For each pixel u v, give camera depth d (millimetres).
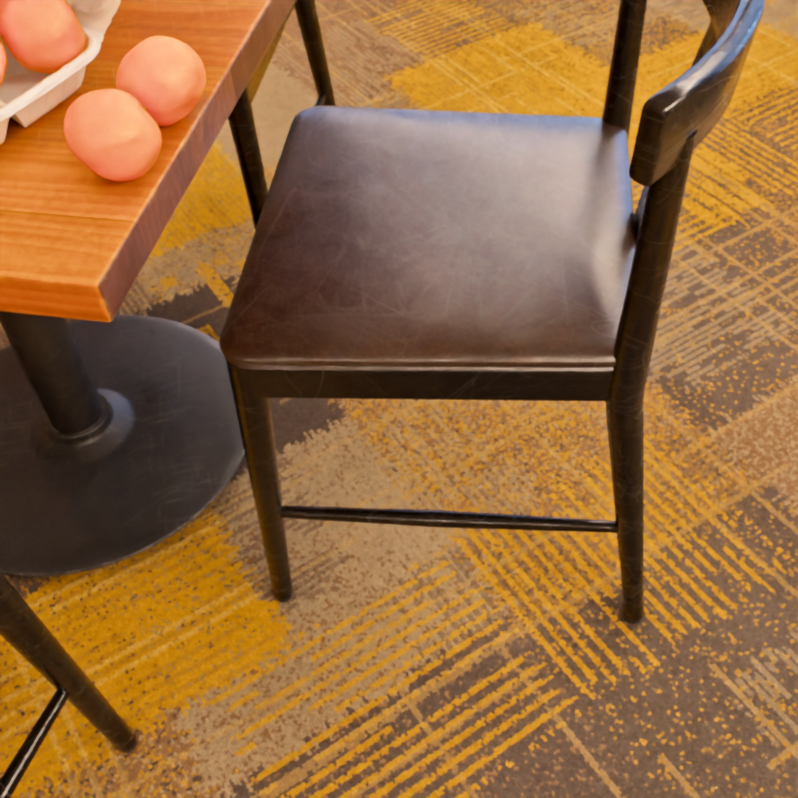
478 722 1132
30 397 1482
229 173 1900
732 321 1557
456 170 1086
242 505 1359
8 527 1323
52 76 659
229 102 731
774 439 1392
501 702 1147
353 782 1092
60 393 1328
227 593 1265
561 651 1187
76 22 668
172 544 1320
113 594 1272
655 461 1375
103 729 1064
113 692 1179
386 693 1161
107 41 760
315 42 1639
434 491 1359
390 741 1122
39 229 601
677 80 673
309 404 1480
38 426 1432
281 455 1416
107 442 1403
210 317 1623
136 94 633
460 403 1467
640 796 1067
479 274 966
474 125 1147
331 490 1369
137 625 1239
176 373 1503
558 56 2138
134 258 605
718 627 1198
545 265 970
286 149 1139
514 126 1141
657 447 1392
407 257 989
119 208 612
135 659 1207
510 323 918
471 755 1106
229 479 1368
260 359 914
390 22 2280
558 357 894
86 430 1391
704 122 716
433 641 1204
